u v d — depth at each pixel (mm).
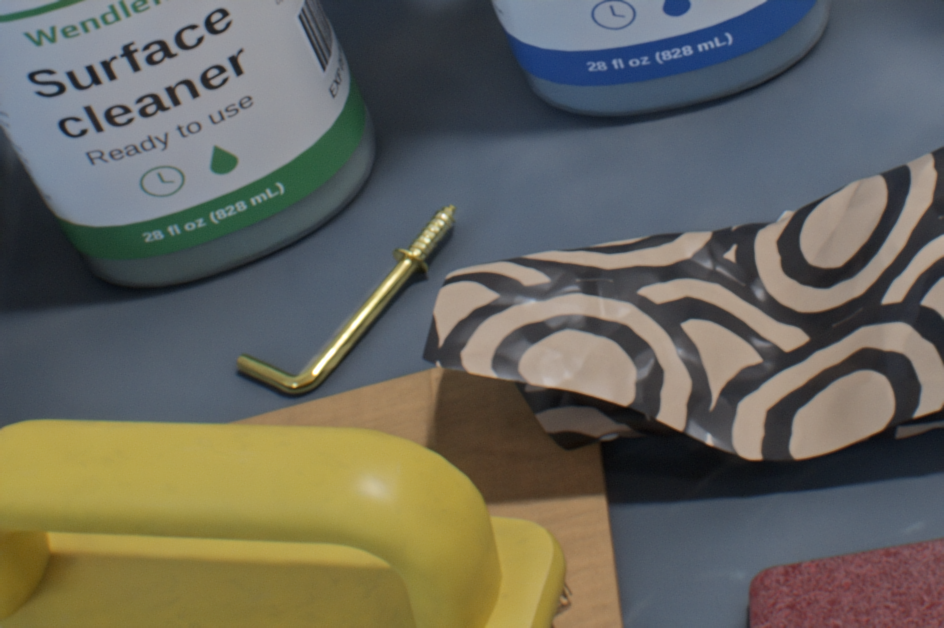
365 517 528
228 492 540
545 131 736
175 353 709
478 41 777
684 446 630
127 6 666
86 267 749
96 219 712
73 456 559
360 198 737
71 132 689
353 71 784
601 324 619
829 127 703
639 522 616
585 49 711
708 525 609
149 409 695
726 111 720
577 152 725
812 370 623
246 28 685
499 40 775
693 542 607
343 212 735
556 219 706
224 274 729
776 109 715
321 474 534
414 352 683
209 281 728
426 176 736
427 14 795
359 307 702
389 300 701
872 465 609
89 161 696
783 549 597
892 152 689
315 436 544
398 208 729
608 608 594
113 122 687
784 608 573
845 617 567
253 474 540
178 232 713
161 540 599
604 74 716
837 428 603
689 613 591
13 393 716
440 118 754
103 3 664
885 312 619
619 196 706
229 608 577
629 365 609
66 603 593
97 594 592
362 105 739
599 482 624
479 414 653
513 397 654
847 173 687
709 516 611
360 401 669
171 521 545
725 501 613
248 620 573
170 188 703
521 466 635
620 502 622
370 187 740
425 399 662
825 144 698
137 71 678
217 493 541
